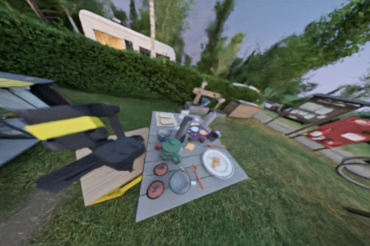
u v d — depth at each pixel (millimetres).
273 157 1668
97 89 1845
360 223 984
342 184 1522
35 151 755
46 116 101
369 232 925
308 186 1254
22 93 711
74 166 122
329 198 1178
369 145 6701
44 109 99
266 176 1202
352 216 1036
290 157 1850
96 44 1336
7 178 586
